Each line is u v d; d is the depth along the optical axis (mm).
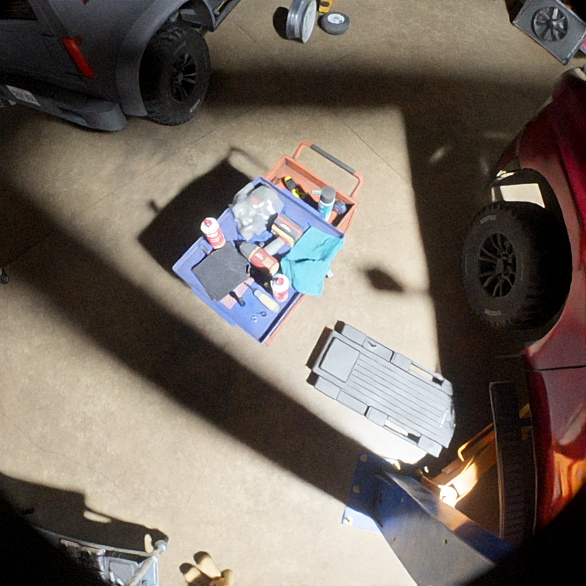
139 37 1954
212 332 2267
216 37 3351
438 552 1074
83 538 1760
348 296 2370
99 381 2133
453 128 2944
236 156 2792
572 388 1316
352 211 1539
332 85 3104
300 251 1446
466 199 2674
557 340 1423
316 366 2098
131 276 2403
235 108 2984
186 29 2326
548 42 3346
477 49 3380
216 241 1370
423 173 2757
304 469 1970
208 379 2157
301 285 1359
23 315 2278
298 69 3177
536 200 2687
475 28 3526
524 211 1768
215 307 1335
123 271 2415
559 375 1412
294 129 2903
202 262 1408
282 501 1900
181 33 2274
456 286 2405
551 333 1465
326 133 2892
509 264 1947
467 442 1851
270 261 1364
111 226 2546
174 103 2574
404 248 2509
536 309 1685
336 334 2172
